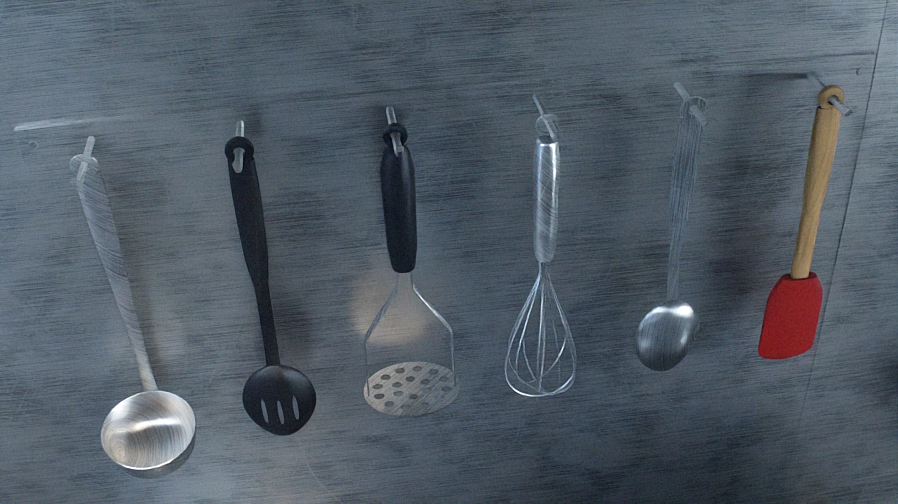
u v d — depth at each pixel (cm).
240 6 77.5
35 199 84.2
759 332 102.8
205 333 94.0
